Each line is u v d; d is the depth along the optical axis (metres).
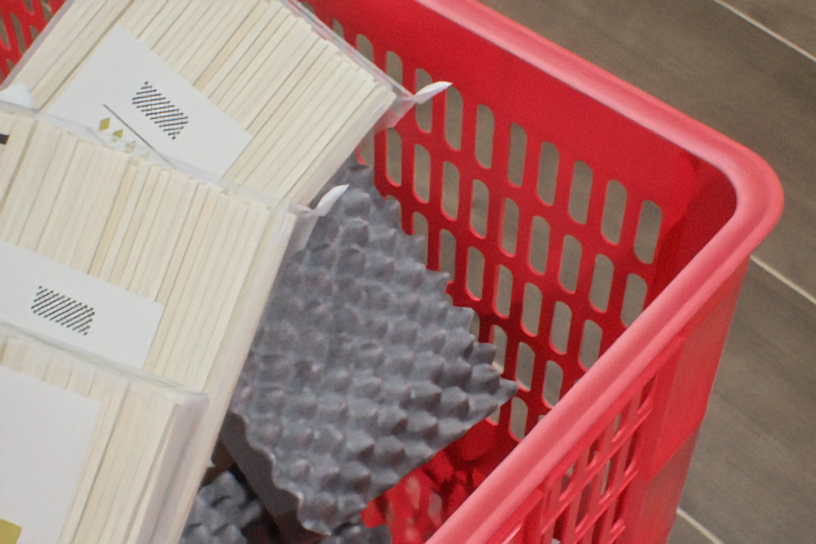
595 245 0.710
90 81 0.702
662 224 0.668
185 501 0.622
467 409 0.772
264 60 0.677
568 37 1.192
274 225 0.615
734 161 0.621
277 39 0.676
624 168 0.661
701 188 0.646
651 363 0.605
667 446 0.691
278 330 0.739
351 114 0.660
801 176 1.103
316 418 0.744
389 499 0.921
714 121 1.136
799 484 0.944
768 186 0.612
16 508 0.602
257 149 0.671
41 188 0.655
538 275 0.757
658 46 1.186
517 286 0.775
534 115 0.680
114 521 0.587
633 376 0.555
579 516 0.884
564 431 0.541
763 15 1.208
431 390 0.754
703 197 0.649
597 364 0.559
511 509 0.521
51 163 0.655
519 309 0.788
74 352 0.630
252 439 0.728
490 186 0.736
